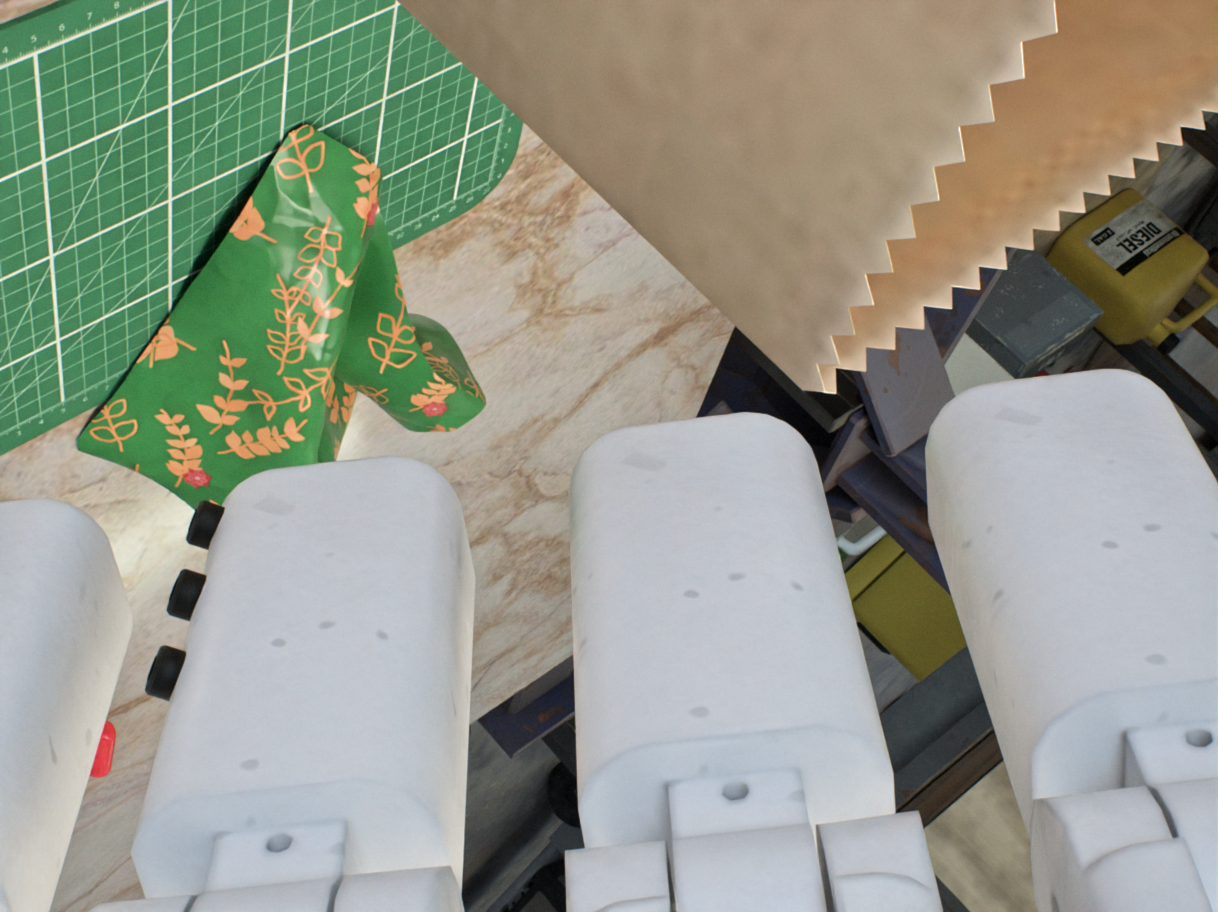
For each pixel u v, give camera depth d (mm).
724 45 200
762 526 95
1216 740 81
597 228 981
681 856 77
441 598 97
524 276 962
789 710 83
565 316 1034
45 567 101
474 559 1213
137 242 708
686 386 1251
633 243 1026
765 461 100
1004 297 3487
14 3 579
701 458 101
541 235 942
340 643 91
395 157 790
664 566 93
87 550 105
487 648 1365
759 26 196
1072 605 87
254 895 79
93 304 717
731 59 200
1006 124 239
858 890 73
